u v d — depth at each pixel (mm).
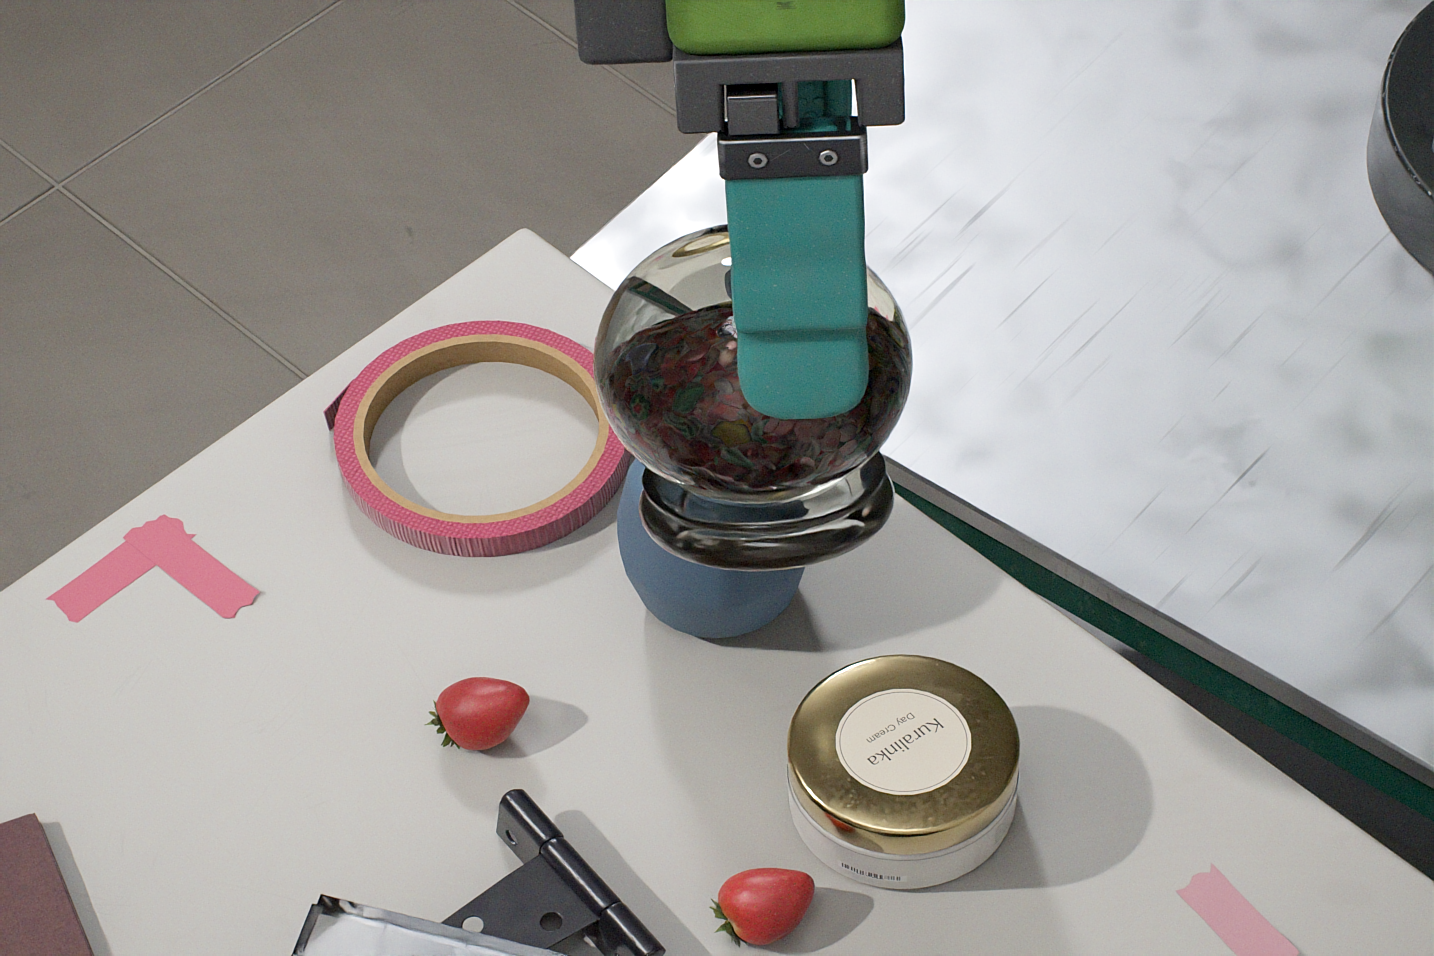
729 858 976
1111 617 1209
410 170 2059
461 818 987
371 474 1039
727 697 1005
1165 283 1256
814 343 764
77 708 1013
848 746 941
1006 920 961
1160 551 1191
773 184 736
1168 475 1209
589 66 2098
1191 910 961
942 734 942
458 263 2018
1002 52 1321
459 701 983
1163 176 1283
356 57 2110
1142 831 975
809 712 948
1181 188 1280
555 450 1057
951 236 1272
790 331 761
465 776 994
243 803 993
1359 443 1213
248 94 2097
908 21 1331
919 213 1279
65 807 994
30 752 1005
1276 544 1191
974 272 1262
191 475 1057
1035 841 975
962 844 943
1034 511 1203
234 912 973
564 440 1059
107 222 2049
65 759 1003
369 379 1058
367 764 998
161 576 1037
